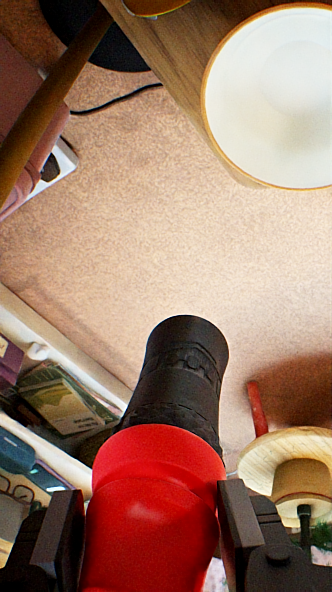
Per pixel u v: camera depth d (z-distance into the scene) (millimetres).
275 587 103
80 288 1225
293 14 352
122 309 1289
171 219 1107
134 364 1445
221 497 141
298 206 1110
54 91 495
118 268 1192
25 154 436
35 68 830
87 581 118
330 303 1331
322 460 1450
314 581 114
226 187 1061
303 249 1198
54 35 792
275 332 1394
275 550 113
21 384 1330
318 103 425
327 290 1297
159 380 177
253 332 1388
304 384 1567
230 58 372
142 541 131
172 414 157
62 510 127
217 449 161
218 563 1660
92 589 118
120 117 923
